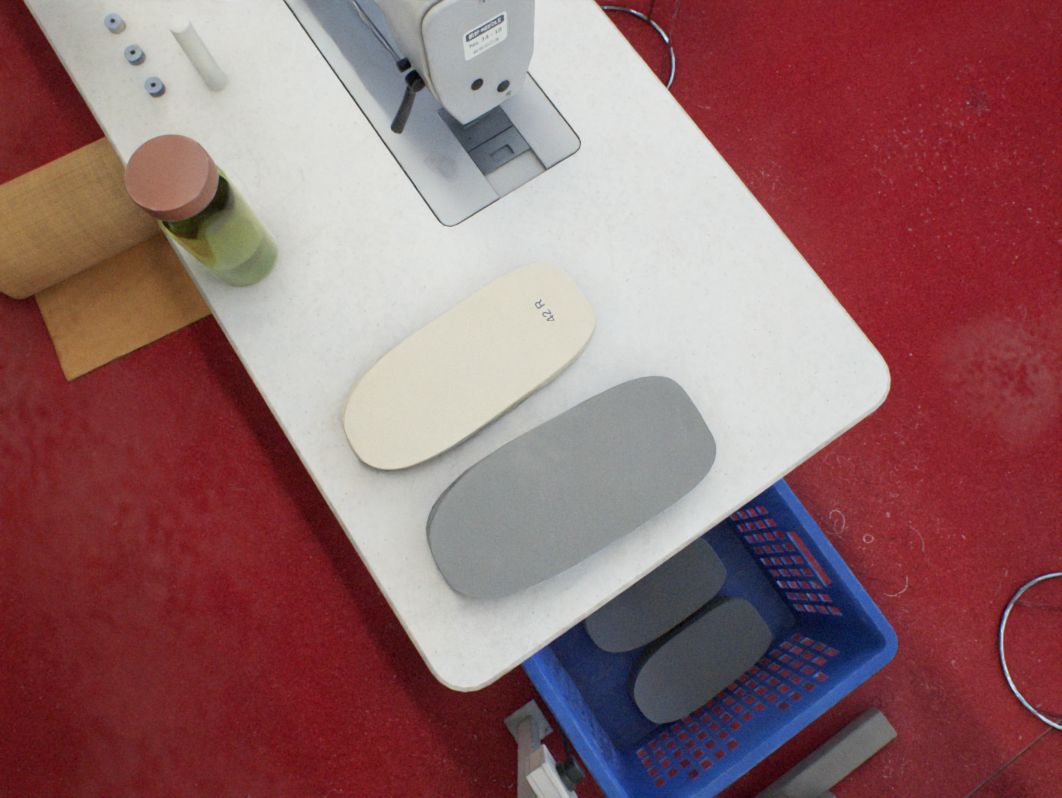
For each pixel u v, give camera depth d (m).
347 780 1.327
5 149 1.607
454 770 1.331
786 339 0.719
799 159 1.598
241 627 1.386
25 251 1.368
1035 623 1.384
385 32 0.796
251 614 1.391
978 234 1.560
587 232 0.744
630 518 0.647
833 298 0.729
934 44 1.662
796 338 0.719
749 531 1.343
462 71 0.608
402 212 0.749
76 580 1.405
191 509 1.434
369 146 0.765
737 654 1.293
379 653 1.376
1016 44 1.663
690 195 0.753
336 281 0.733
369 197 0.753
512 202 0.751
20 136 1.614
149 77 0.784
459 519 0.647
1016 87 1.638
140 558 1.414
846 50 1.659
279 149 0.765
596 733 1.194
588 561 0.673
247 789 1.324
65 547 1.418
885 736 1.296
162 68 0.787
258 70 0.786
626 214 0.748
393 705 1.355
